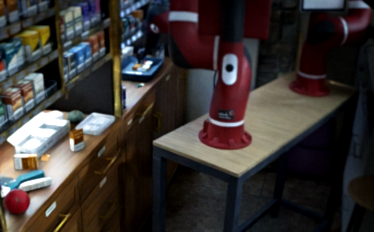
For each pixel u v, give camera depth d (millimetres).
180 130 2066
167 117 3071
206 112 3463
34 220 1713
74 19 1812
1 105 1531
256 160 1852
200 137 1988
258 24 1734
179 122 3377
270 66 3224
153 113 2773
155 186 2097
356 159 2758
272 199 3115
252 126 2092
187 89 3417
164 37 3007
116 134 2299
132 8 2262
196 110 3481
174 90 3109
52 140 2095
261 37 1760
